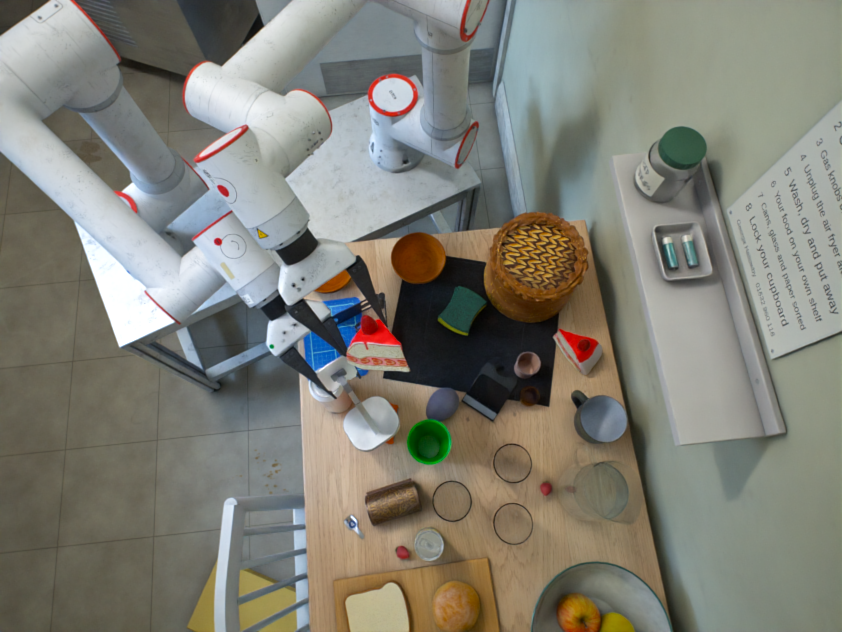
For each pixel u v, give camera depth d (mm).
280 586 1207
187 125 2278
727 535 883
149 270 919
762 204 711
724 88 775
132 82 2343
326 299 1264
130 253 911
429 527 1085
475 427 1178
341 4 874
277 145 716
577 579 1068
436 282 1272
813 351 655
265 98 750
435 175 1492
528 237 1162
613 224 1218
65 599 1758
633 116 1067
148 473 1871
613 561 1099
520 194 2032
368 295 839
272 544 1803
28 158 864
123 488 1857
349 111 1554
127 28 2042
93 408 1937
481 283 1271
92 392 1953
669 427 1047
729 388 761
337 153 1514
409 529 1118
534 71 1721
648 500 1179
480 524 1120
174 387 1957
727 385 762
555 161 1597
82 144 2254
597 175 1284
